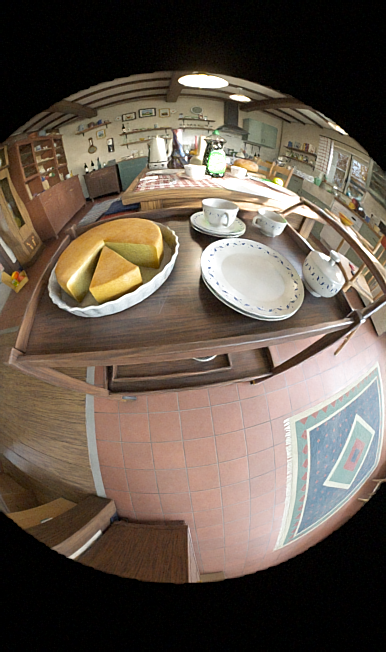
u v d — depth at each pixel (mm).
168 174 531
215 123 1303
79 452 619
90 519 233
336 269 192
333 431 580
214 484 553
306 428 642
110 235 252
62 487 453
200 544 275
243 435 685
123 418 745
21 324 205
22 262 1410
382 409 467
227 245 286
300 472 495
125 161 1925
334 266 195
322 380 779
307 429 638
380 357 754
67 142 1052
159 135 1582
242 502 465
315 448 557
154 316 238
